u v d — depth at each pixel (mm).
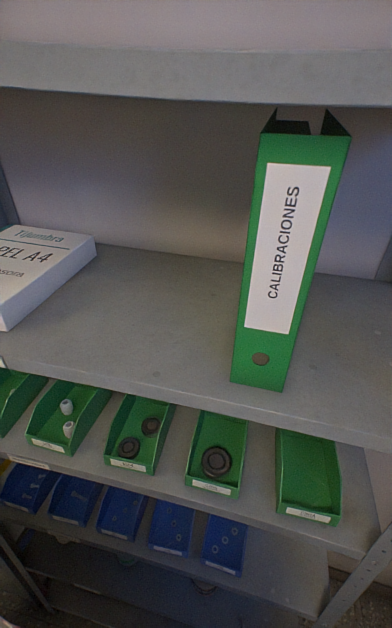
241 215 716
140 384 463
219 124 629
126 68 250
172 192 725
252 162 651
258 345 417
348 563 1481
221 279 706
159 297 642
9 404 719
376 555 557
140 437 720
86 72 258
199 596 1111
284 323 387
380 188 625
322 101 233
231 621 1067
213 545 874
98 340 534
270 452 704
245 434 665
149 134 669
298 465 679
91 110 672
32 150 751
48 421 749
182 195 723
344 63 219
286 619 1076
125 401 726
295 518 604
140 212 771
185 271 731
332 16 515
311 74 226
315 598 803
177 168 693
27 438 693
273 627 1061
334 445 641
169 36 575
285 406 436
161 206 749
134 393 478
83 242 719
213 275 720
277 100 238
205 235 763
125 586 1127
